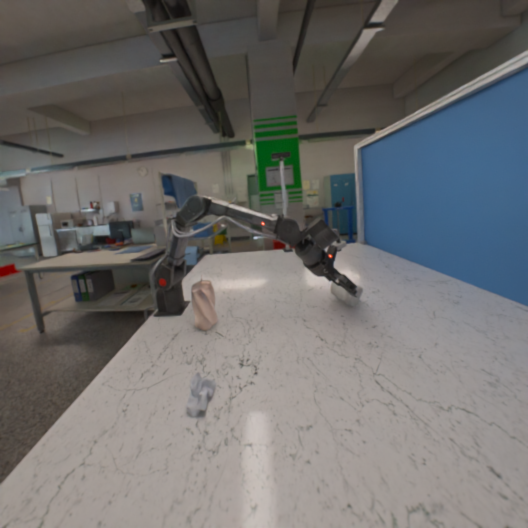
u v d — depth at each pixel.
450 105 0.565
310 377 0.317
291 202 2.791
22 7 2.201
